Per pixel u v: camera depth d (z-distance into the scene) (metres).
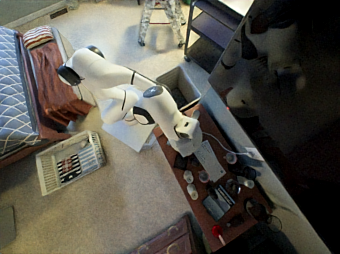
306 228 0.684
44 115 1.481
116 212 1.569
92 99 1.871
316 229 0.451
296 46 0.254
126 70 0.566
